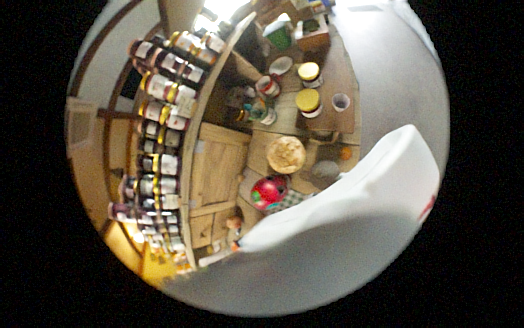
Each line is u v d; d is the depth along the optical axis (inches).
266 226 2.86
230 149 15.62
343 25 26.88
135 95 76.80
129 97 64.22
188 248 6.74
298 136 13.21
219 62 11.65
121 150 57.26
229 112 27.81
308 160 11.13
